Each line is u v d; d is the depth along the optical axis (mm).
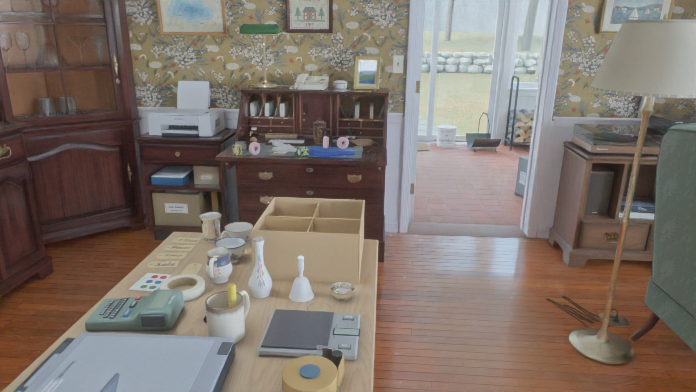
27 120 3093
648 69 1858
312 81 3283
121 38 3348
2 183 2646
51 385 922
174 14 3395
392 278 3059
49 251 3369
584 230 3157
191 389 918
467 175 5332
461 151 6430
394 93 3467
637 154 2110
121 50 3366
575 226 3182
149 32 3460
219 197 3491
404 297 2840
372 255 1594
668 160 2042
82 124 3320
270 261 1408
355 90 3256
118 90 3395
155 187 3379
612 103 3383
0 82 2958
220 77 3520
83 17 3247
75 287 2902
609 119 3390
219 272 1381
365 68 3320
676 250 2062
